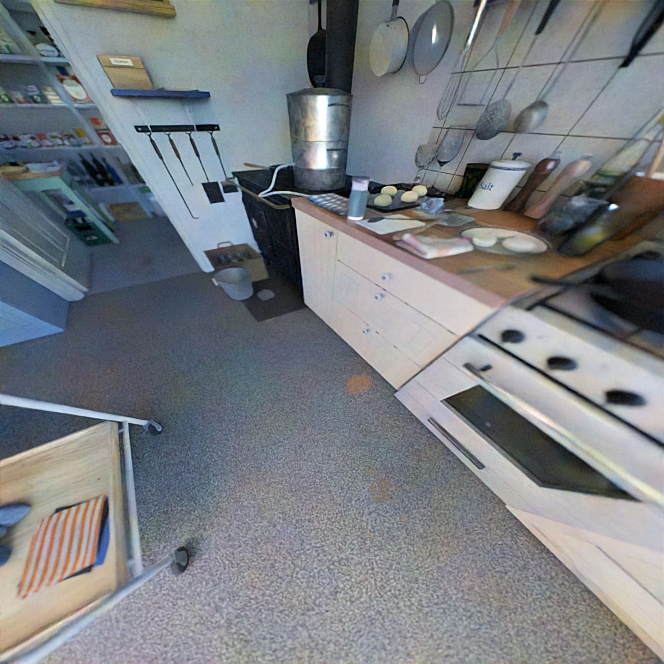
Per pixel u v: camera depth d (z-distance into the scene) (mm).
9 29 1663
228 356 1246
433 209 714
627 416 362
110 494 603
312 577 660
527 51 566
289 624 600
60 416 999
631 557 477
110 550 527
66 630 370
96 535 550
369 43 891
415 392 842
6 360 1217
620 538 461
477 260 501
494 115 668
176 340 1329
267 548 703
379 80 932
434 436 947
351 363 1216
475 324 487
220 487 815
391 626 598
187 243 1623
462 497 799
